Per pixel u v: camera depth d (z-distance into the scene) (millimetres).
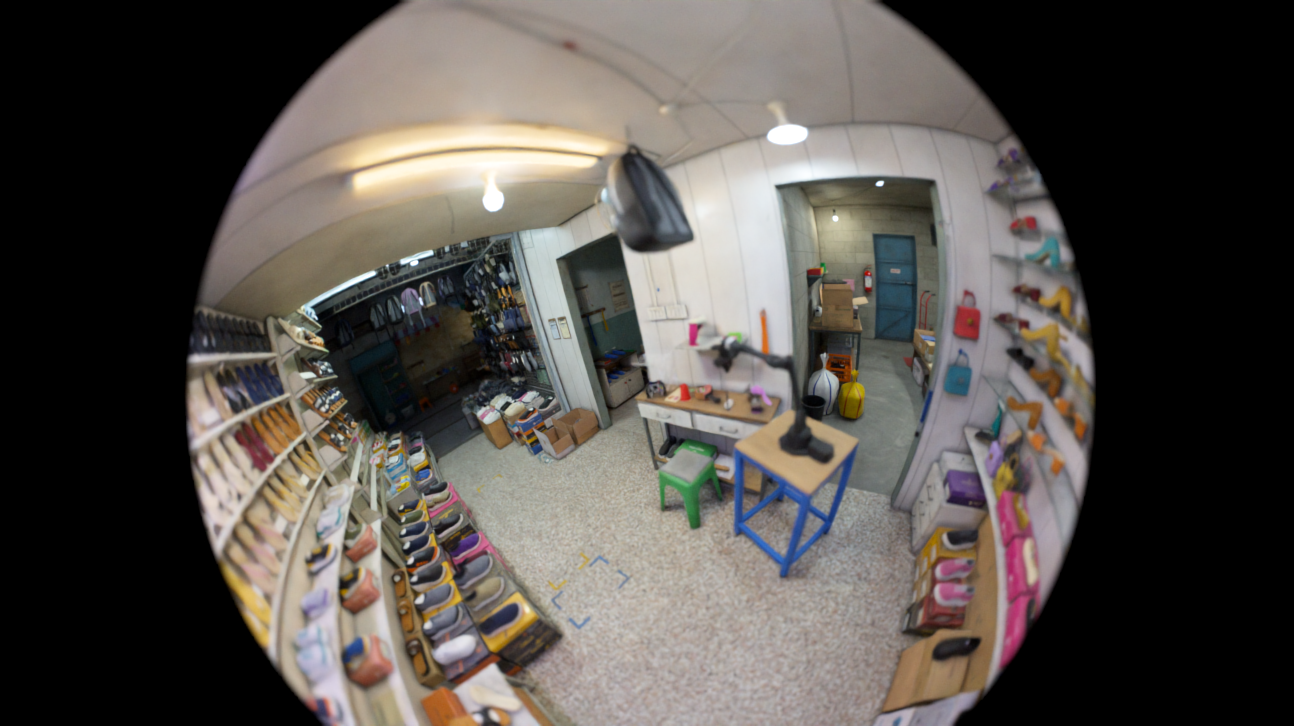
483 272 3184
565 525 1996
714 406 1723
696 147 1091
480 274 3361
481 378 7380
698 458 1790
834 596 978
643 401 2077
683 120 793
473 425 4180
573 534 1897
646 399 2044
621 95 569
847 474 1126
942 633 285
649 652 1011
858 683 472
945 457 863
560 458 2899
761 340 1551
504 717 450
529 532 1968
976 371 656
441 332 6866
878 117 443
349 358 4661
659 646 1036
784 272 1269
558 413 3271
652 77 481
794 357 1487
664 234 898
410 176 564
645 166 833
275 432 443
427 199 796
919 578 716
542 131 689
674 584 1382
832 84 361
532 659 977
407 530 1463
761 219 1201
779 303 1371
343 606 429
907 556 924
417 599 922
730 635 1006
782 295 1338
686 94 592
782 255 1230
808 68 321
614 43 300
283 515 316
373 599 568
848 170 759
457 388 7032
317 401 844
